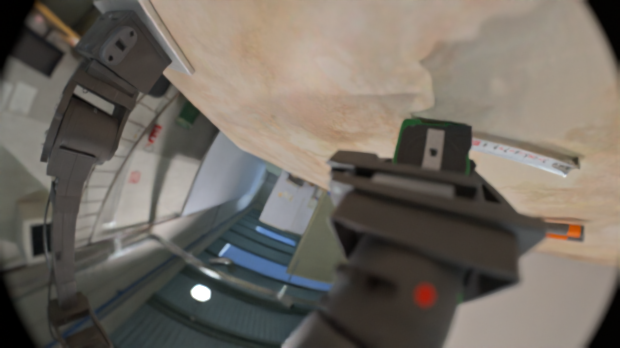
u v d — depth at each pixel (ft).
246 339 10.433
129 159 5.339
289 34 0.271
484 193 0.203
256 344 10.573
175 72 0.612
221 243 30.438
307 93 0.489
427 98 0.280
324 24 0.222
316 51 0.301
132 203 6.269
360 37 0.223
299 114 0.665
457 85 0.202
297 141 1.064
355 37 0.228
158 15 0.209
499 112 0.175
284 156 1.840
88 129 0.186
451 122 0.295
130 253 6.309
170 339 6.162
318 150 1.061
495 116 0.189
